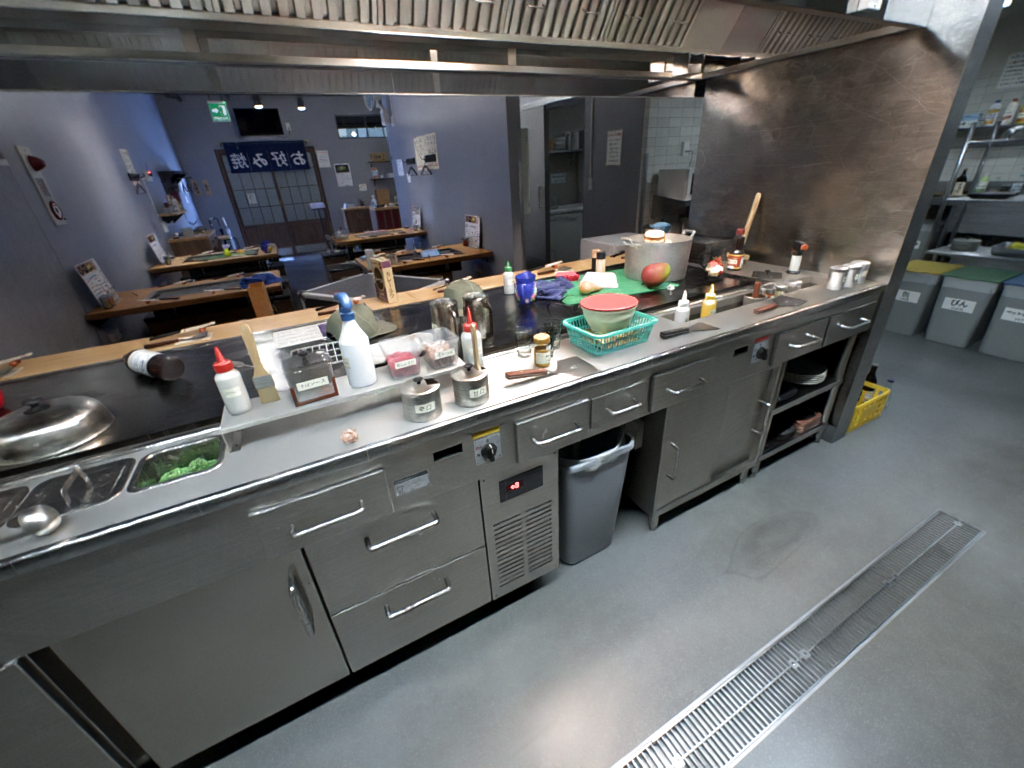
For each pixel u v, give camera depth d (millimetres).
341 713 1228
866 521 1740
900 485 1911
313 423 1056
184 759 1062
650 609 1456
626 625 1411
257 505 890
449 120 4117
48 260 2550
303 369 972
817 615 1418
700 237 2508
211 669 1000
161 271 4274
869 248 1850
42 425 995
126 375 1414
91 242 3182
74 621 807
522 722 1182
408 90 1700
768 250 2241
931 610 1396
